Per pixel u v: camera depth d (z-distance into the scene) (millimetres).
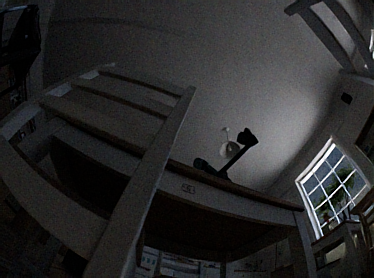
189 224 660
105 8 1562
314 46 1468
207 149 2899
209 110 2468
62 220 106
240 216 425
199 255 802
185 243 827
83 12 1526
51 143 369
